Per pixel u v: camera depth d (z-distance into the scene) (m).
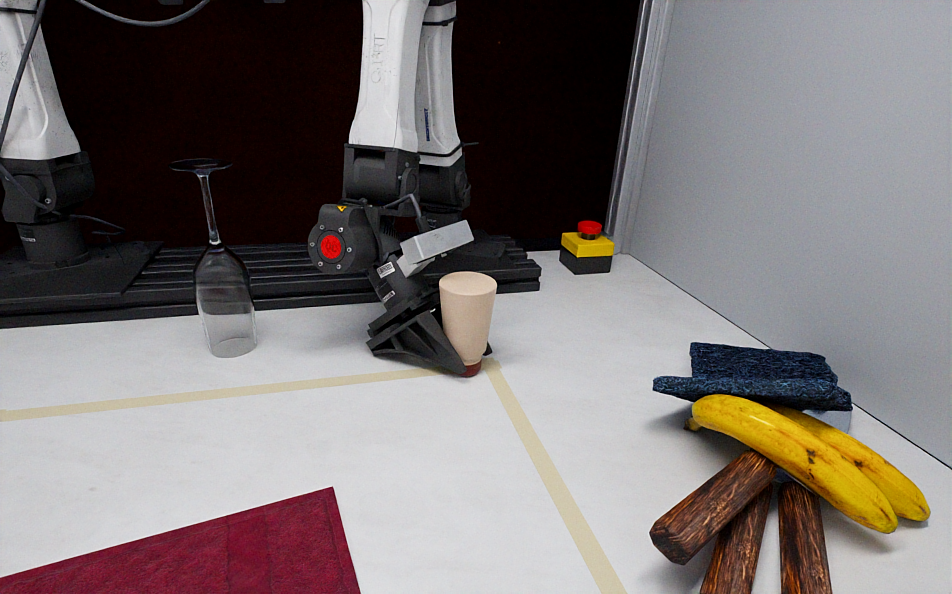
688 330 0.704
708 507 0.351
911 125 0.489
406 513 0.400
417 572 0.355
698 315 0.749
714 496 0.361
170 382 0.541
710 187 0.756
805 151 0.600
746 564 0.347
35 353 0.578
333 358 0.598
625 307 0.762
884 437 0.513
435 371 0.583
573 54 3.069
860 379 0.555
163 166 2.761
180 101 2.656
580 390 0.563
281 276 0.709
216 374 0.558
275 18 2.610
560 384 0.571
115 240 2.854
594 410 0.531
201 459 0.442
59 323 0.636
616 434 0.498
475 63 2.948
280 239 3.084
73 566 0.343
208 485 0.417
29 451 0.441
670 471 0.456
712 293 0.767
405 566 0.359
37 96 0.581
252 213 2.980
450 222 0.769
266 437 0.471
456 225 0.560
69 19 2.405
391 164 0.556
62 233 0.649
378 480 0.430
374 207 0.564
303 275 0.716
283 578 0.342
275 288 0.689
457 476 0.438
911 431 0.508
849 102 0.545
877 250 0.528
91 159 2.663
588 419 0.517
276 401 0.520
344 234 0.515
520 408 0.528
